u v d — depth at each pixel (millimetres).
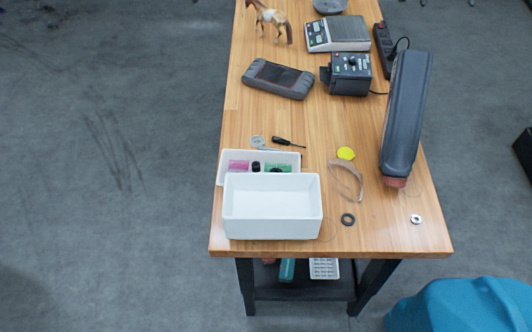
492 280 1241
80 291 1799
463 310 1197
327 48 1376
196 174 2222
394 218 981
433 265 1898
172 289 1811
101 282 1827
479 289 1280
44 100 2585
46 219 2031
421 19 3228
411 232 957
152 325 1710
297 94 1217
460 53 2948
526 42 3039
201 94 2637
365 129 1169
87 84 2688
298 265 1693
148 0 3370
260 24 1506
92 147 2338
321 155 1105
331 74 1211
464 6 3356
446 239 946
